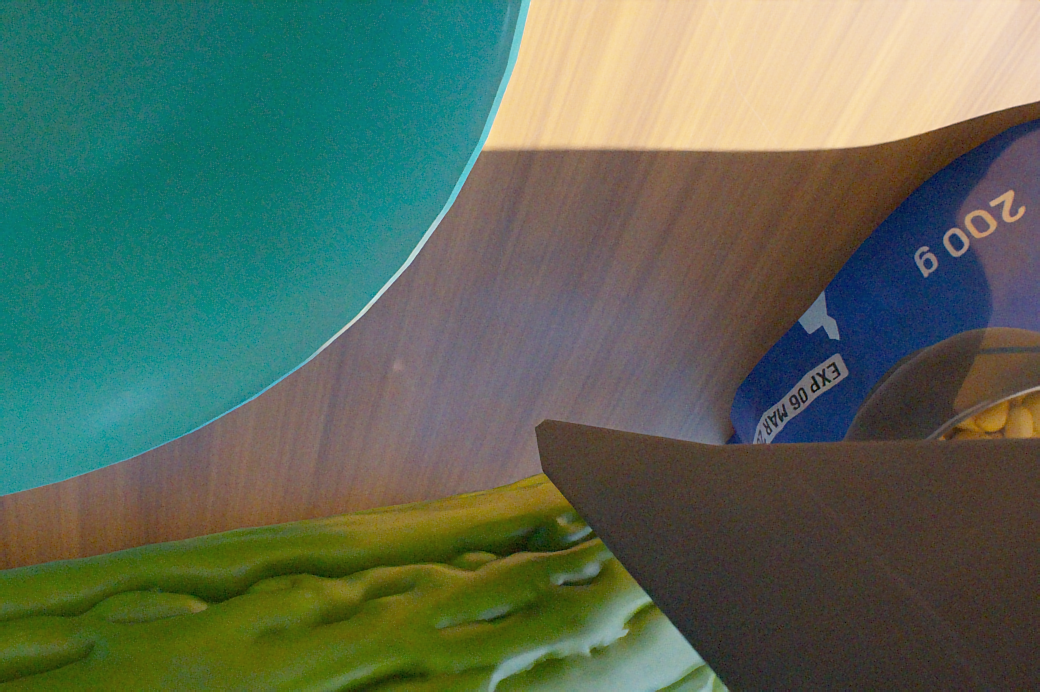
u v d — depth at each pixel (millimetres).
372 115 127
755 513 57
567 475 86
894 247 246
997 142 237
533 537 110
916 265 241
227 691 84
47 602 88
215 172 147
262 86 146
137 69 154
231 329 136
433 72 116
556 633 99
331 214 131
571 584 105
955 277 231
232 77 150
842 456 56
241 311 136
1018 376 215
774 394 274
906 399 234
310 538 99
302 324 130
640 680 103
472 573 100
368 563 99
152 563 92
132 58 154
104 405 138
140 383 138
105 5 152
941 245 236
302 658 88
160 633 85
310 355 129
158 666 83
